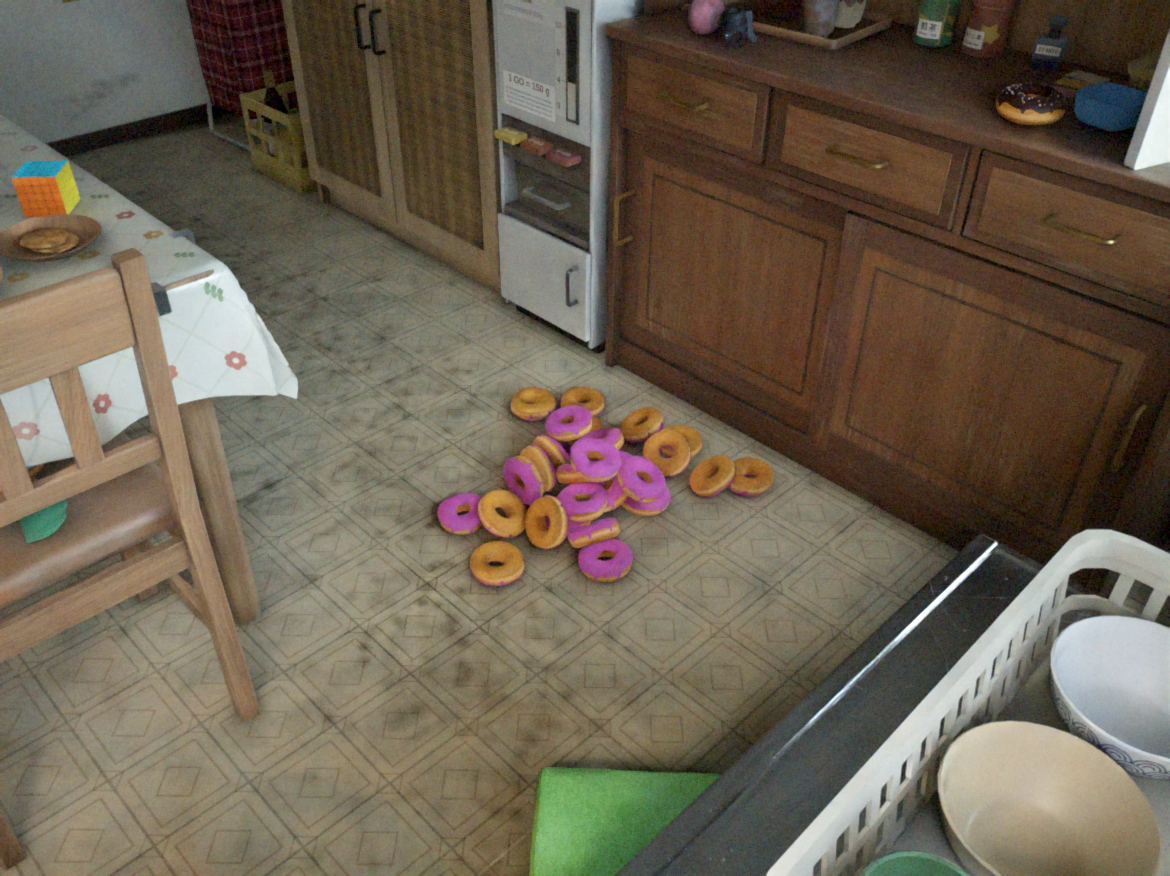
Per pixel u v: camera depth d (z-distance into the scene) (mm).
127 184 3361
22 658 1773
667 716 1684
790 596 1902
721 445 2267
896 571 1957
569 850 1389
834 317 1960
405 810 1543
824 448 2122
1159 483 1729
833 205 1882
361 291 2808
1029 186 1571
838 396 2040
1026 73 1805
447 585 1918
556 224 2439
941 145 1648
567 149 2285
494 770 1600
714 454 2241
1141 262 1500
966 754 627
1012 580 814
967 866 573
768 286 2080
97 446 1262
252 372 1501
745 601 1891
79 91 3478
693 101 1970
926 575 1949
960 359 1804
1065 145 1537
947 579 809
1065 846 614
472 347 2584
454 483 2156
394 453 2236
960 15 1959
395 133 2759
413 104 2639
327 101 2934
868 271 1864
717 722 1675
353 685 1730
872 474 2058
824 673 1758
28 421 1310
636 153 2185
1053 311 1640
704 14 1932
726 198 2062
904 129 1682
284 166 3315
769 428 2234
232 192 3319
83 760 1611
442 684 1733
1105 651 707
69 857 1482
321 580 1926
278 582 1922
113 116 3591
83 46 3427
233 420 2329
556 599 1891
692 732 1659
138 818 1531
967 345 1782
